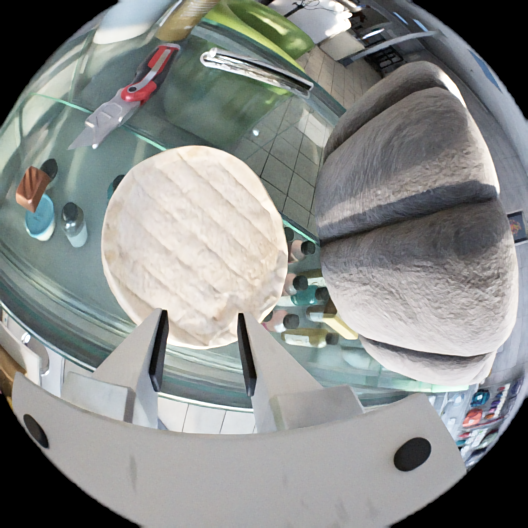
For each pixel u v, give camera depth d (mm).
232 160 172
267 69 235
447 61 2494
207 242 155
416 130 107
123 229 124
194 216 151
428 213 121
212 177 163
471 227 87
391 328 152
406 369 181
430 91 97
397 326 145
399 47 4340
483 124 2168
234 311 158
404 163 118
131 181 127
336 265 183
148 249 132
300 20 1323
